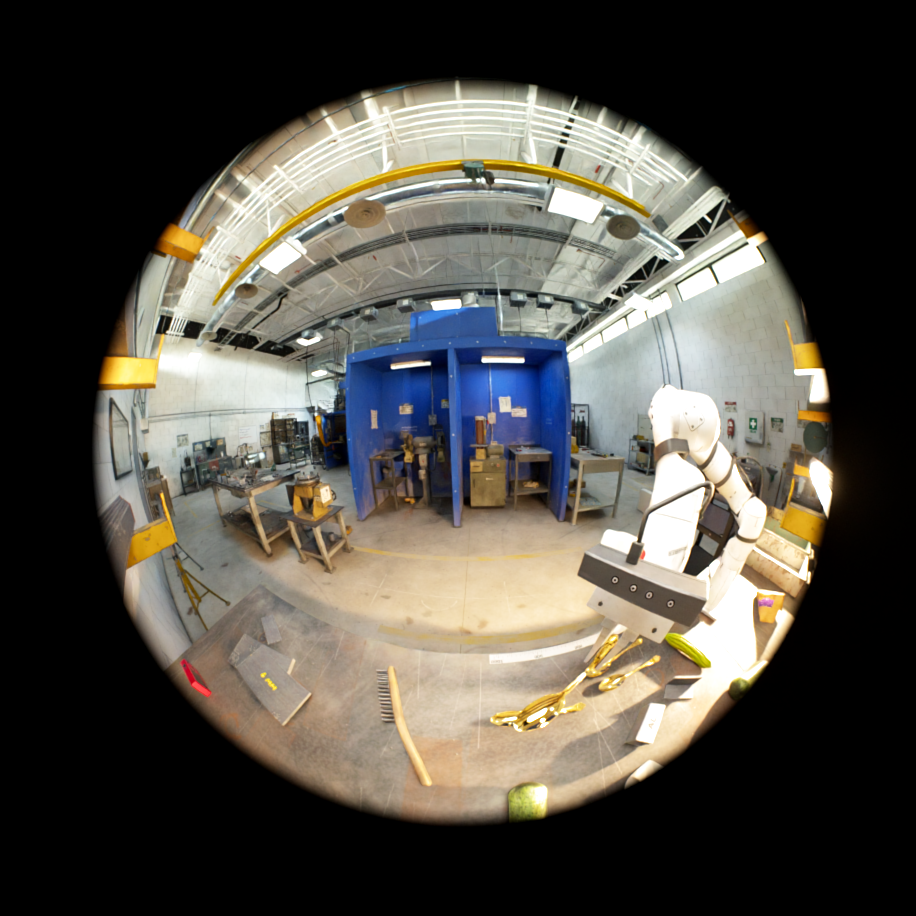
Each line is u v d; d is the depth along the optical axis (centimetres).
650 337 337.5
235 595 67.3
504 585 154.3
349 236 240.3
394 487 316.3
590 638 28.2
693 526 9.8
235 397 442.4
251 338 455.1
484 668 26.8
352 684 17.8
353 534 236.7
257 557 135.2
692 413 11.6
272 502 300.3
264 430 638.7
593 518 250.8
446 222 261.8
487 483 313.6
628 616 11.1
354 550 201.4
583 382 810.7
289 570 138.3
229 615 15.5
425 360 303.3
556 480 281.5
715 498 169.7
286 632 24.1
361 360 244.4
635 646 19.2
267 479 172.2
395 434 371.0
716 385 155.2
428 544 226.2
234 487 128.9
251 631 16.8
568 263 369.7
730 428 130.5
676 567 9.4
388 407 364.4
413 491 385.1
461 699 18.6
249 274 121.0
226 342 285.7
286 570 136.5
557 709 7.2
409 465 378.0
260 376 571.1
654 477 374.2
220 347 277.1
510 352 275.9
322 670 18.4
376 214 127.9
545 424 327.2
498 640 96.8
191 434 227.2
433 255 389.7
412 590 149.7
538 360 308.5
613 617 12.4
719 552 41.7
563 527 241.9
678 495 8.8
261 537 141.5
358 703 13.3
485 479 312.8
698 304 126.0
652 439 394.4
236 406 455.1
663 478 14.2
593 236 224.4
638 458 427.6
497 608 128.1
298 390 861.0
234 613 17.7
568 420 240.2
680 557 9.5
